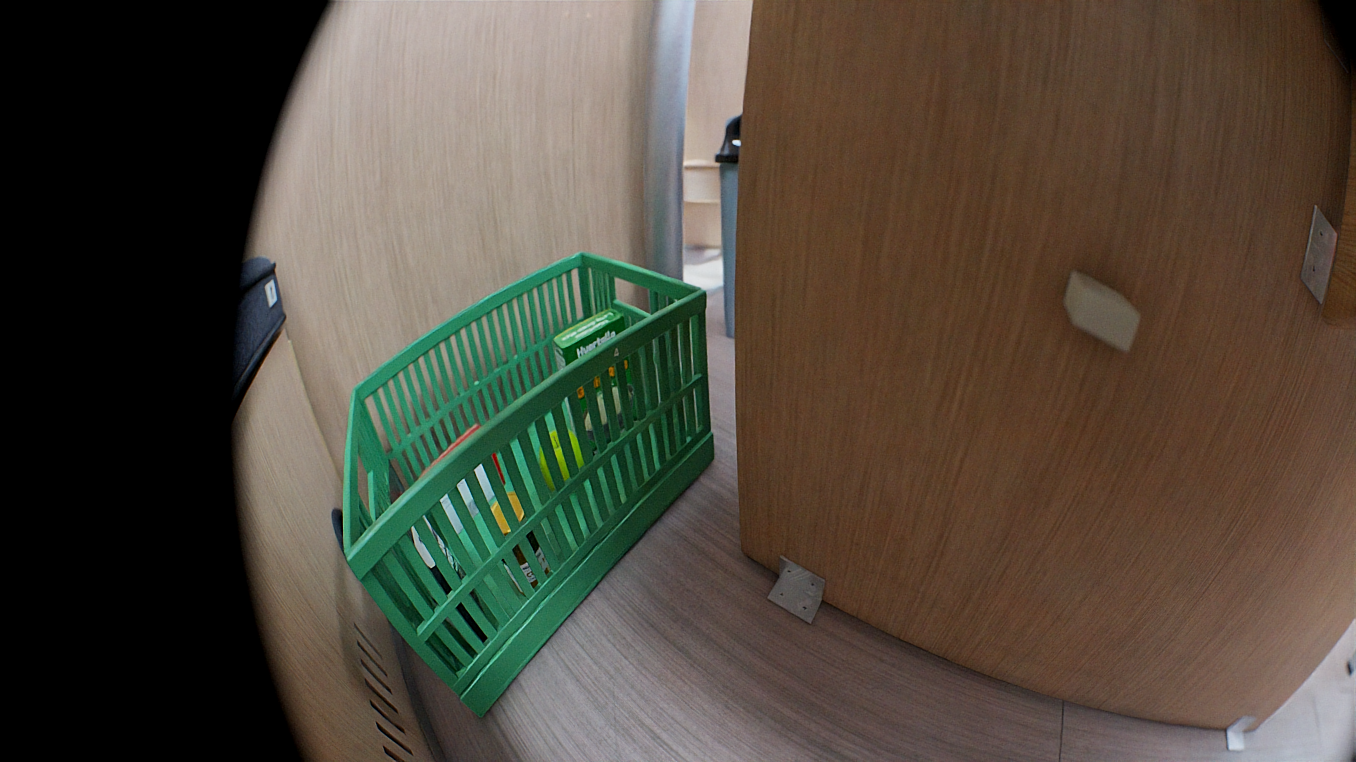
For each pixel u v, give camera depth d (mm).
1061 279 195
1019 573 294
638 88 581
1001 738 312
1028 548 280
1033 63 149
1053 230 186
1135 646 262
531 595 287
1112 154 149
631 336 355
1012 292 213
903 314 252
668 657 347
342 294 159
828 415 315
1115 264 174
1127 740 279
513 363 475
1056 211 180
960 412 262
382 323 243
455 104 254
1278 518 142
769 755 292
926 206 216
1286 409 122
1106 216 166
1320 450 101
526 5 281
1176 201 137
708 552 458
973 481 279
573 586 343
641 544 445
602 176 592
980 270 217
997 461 264
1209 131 105
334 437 169
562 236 553
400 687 145
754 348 320
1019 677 349
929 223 220
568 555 335
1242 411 149
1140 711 289
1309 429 107
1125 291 176
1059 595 283
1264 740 168
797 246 265
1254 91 69
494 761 188
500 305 423
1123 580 246
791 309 289
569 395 301
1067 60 138
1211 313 146
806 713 330
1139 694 281
